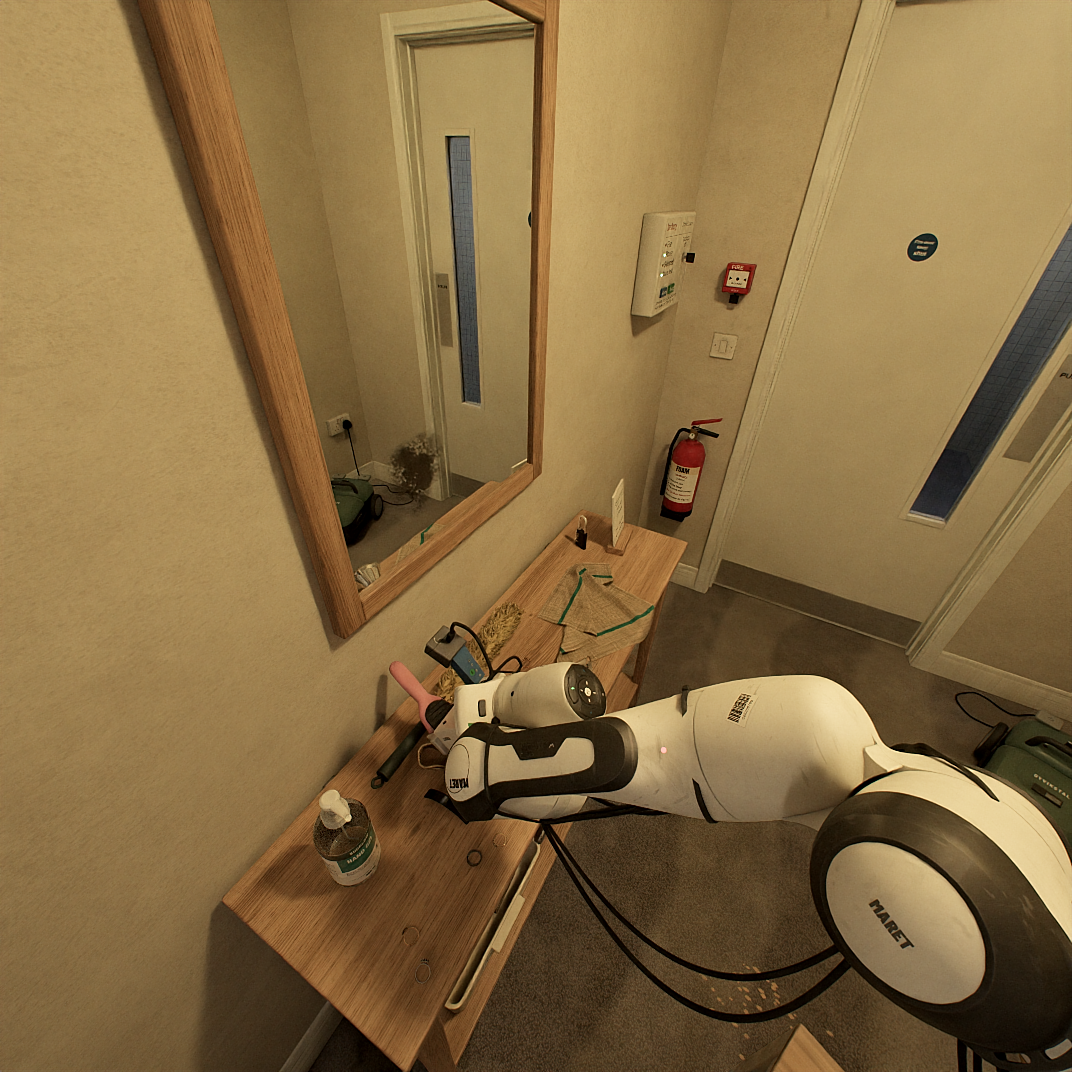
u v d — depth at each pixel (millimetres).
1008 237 1407
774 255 1632
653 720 435
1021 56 1242
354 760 862
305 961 640
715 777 384
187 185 421
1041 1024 219
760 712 373
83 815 509
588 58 871
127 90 371
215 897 708
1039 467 1608
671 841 1511
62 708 461
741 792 373
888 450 1819
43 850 485
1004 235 1409
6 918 475
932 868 243
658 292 1404
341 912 684
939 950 231
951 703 1952
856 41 1302
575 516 1511
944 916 233
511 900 1204
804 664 2091
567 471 1394
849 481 1938
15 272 349
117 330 410
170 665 541
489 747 519
